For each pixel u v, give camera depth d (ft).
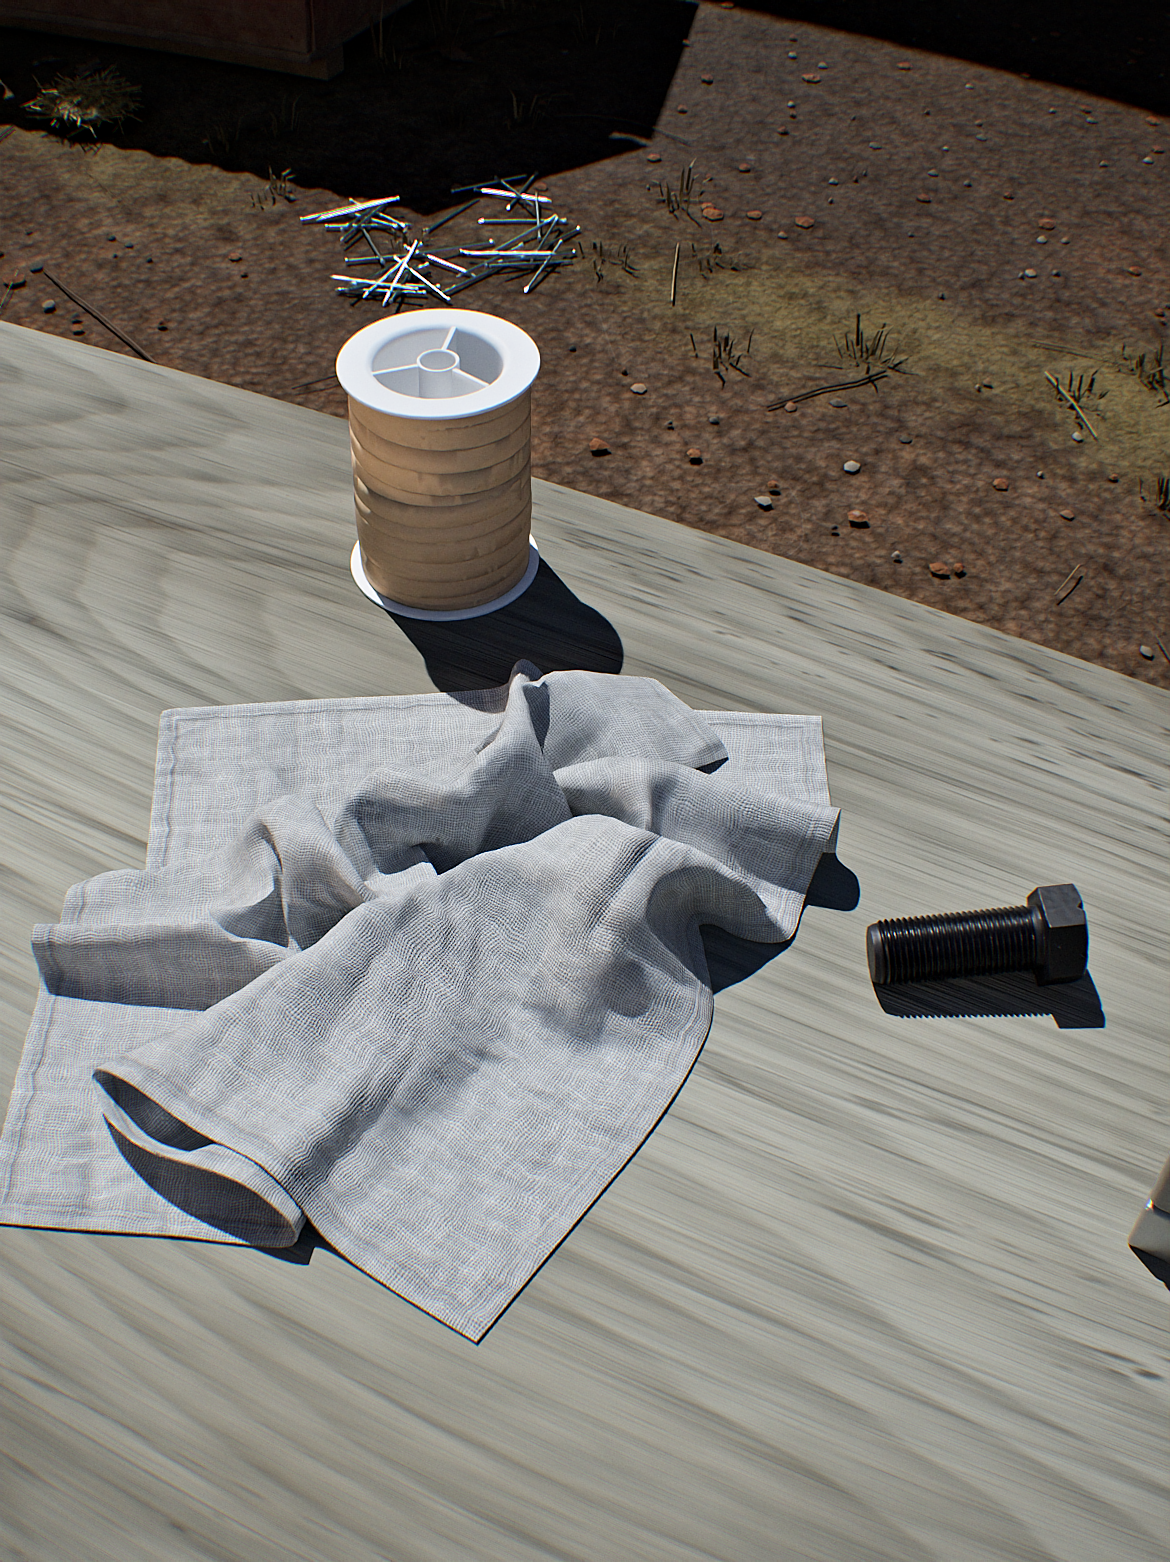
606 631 2.382
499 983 1.947
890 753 2.228
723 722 2.258
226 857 2.060
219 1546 1.520
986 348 7.517
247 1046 1.835
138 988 1.954
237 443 2.678
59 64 9.655
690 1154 1.826
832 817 2.034
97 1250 1.736
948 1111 1.860
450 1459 1.588
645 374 7.307
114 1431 1.598
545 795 2.063
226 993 1.944
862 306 7.732
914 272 7.948
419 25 9.953
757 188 8.493
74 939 1.932
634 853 1.922
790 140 8.889
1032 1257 1.734
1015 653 2.360
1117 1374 1.637
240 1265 1.730
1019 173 8.715
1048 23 10.248
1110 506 6.743
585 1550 1.525
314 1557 1.516
